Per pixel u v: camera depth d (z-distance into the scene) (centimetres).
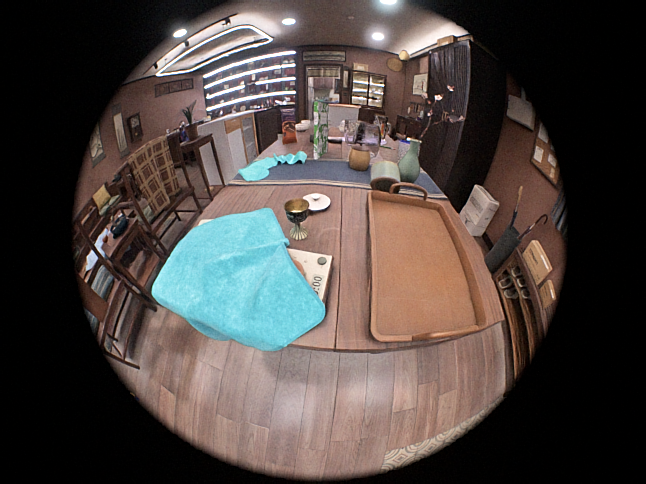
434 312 20.2
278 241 29.1
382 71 291.7
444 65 84.7
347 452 28.2
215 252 27.0
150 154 63.3
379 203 39.9
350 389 59.3
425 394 49.1
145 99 134.5
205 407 39.9
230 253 26.1
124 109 90.4
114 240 49.0
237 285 24.2
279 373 65.3
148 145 59.4
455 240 29.9
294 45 250.3
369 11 75.2
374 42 199.5
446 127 126.6
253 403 50.2
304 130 99.1
